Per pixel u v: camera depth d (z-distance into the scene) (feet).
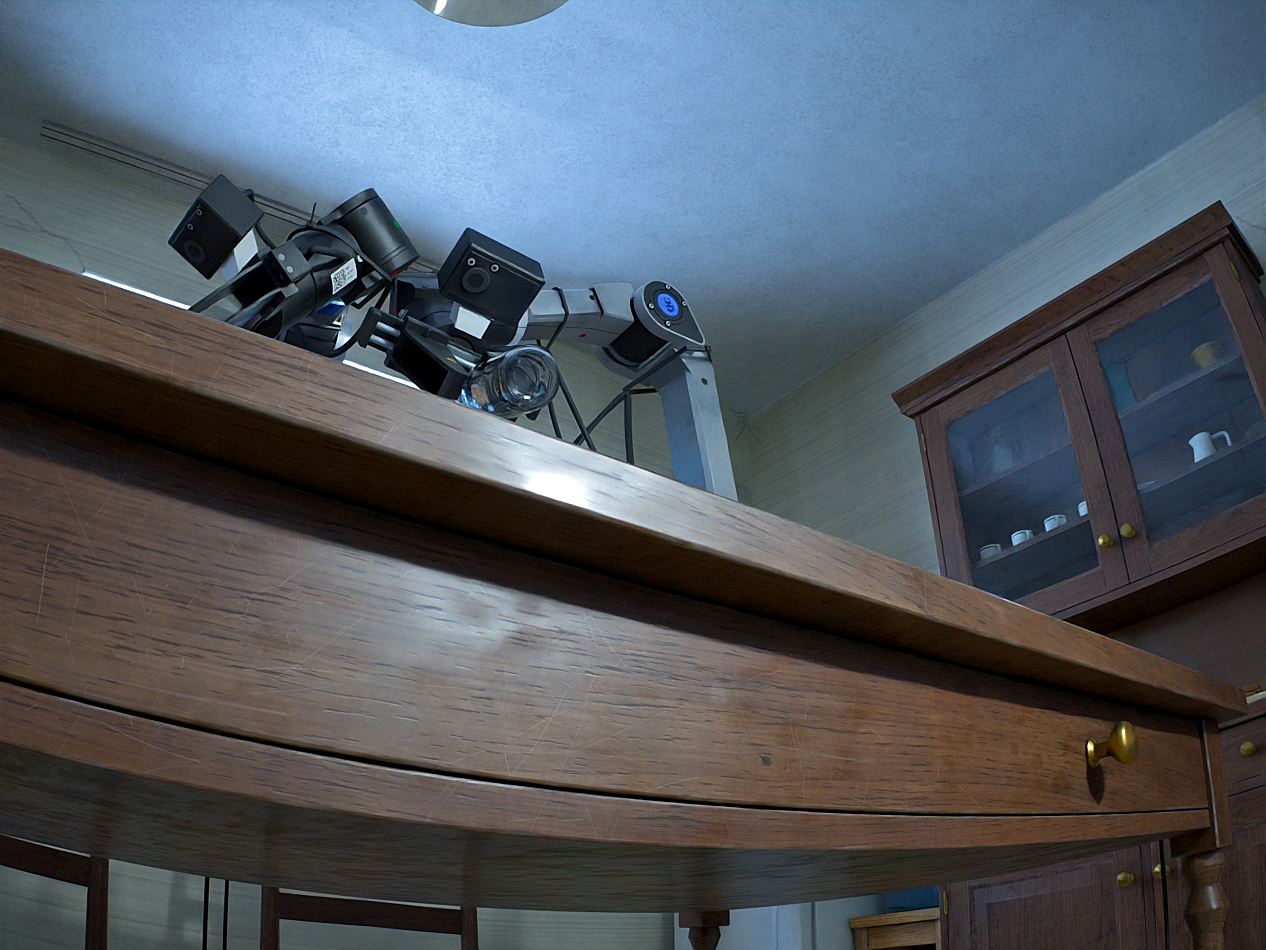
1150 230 7.368
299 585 0.960
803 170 7.920
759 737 1.283
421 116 7.312
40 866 3.386
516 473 1.045
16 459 0.802
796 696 1.359
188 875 5.924
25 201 6.860
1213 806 2.308
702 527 1.194
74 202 7.193
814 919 6.843
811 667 1.402
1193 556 5.649
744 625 1.347
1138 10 5.896
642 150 7.741
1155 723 2.202
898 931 6.611
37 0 5.584
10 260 0.748
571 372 10.238
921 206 8.263
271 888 4.324
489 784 1.012
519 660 1.096
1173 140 7.111
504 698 1.064
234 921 5.990
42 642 0.761
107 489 0.858
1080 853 2.293
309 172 7.801
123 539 0.852
